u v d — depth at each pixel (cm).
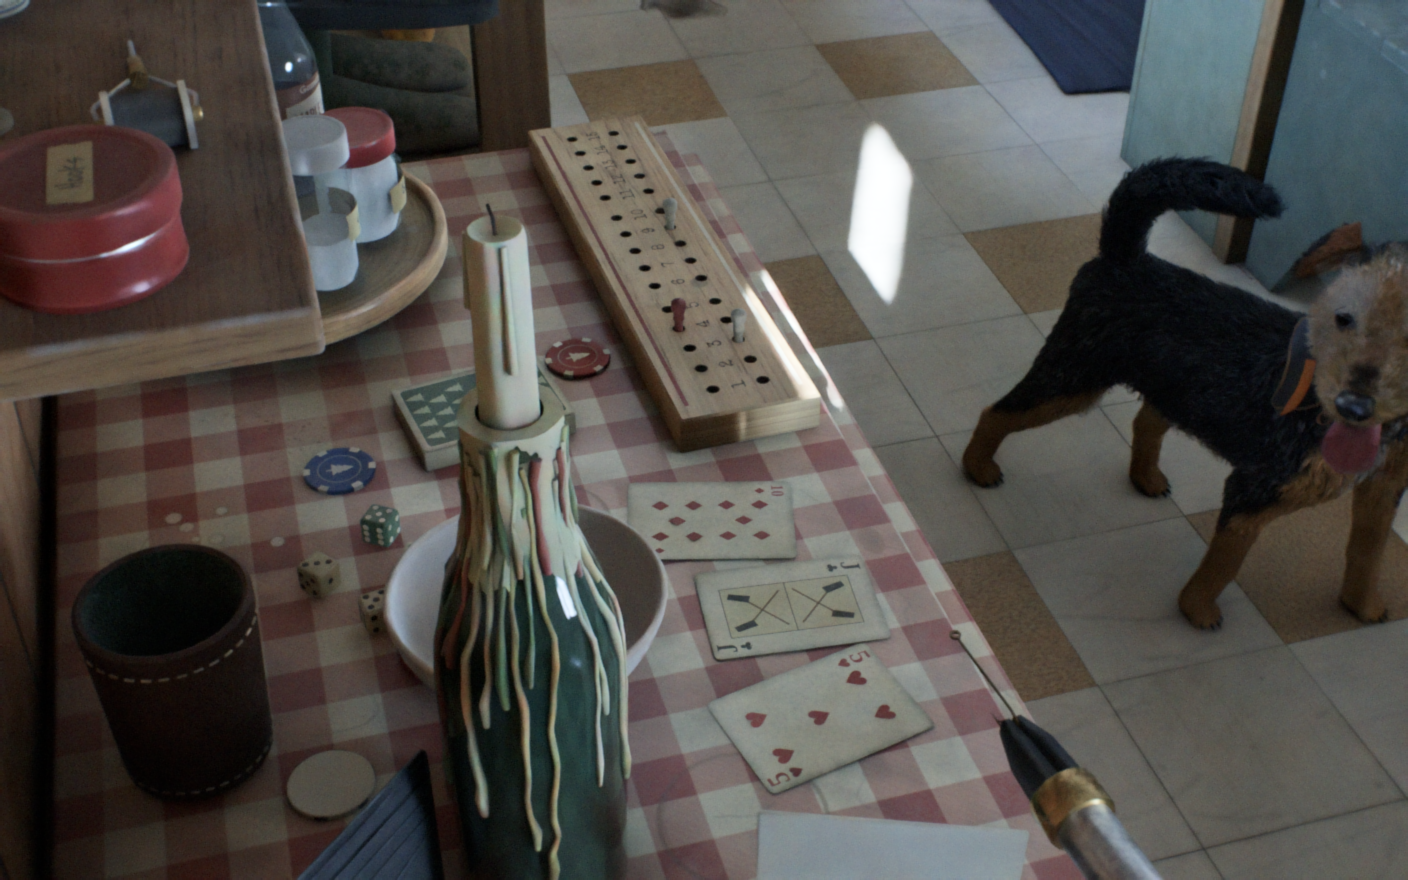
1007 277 250.1
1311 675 186.9
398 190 106.8
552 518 60.2
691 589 87.9
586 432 98.2
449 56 231.8
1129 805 172.2
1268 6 231.3
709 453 96.8
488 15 167.2
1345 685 185.7
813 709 81.3
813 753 79.1
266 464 95.5
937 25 318.8
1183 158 260.1
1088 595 196.5
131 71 66.9
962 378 229.9
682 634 85.3
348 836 64.7
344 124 105.4
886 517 92.5
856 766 78.6
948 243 257.3
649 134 121.7
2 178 55.3
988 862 64.6
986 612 194.1
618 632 64.1
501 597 61.0
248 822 75.6
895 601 87.3
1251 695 184.4
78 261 54.1
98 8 73.8
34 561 88.5
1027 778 55.2
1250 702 183.5
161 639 78.4
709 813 76.3
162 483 94.1
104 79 68.4
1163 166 181.6
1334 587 198.1
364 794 76.5
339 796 76.4
